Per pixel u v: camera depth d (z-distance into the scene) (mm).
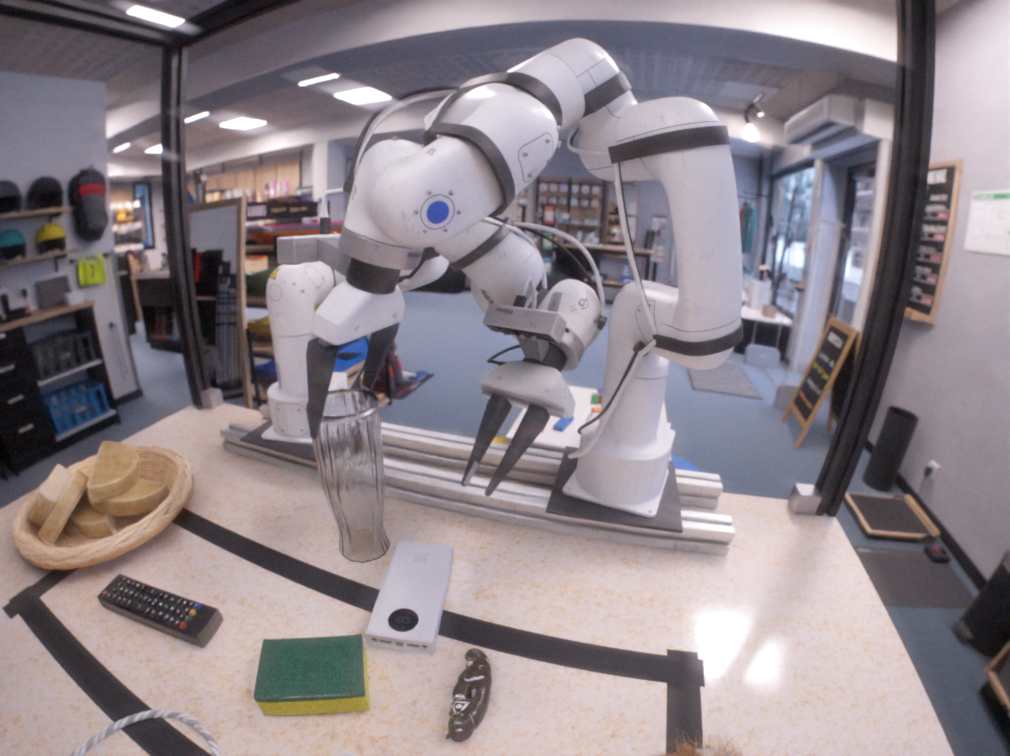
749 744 279
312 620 405
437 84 4568
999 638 883
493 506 592
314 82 4111
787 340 4333
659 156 328
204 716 276
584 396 1899
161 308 3976
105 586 379
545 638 408
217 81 2903
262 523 541
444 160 284
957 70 1357
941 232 1717
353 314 361
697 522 538
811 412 2452
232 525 528
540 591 472
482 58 3709
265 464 681
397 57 2823
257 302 1836
